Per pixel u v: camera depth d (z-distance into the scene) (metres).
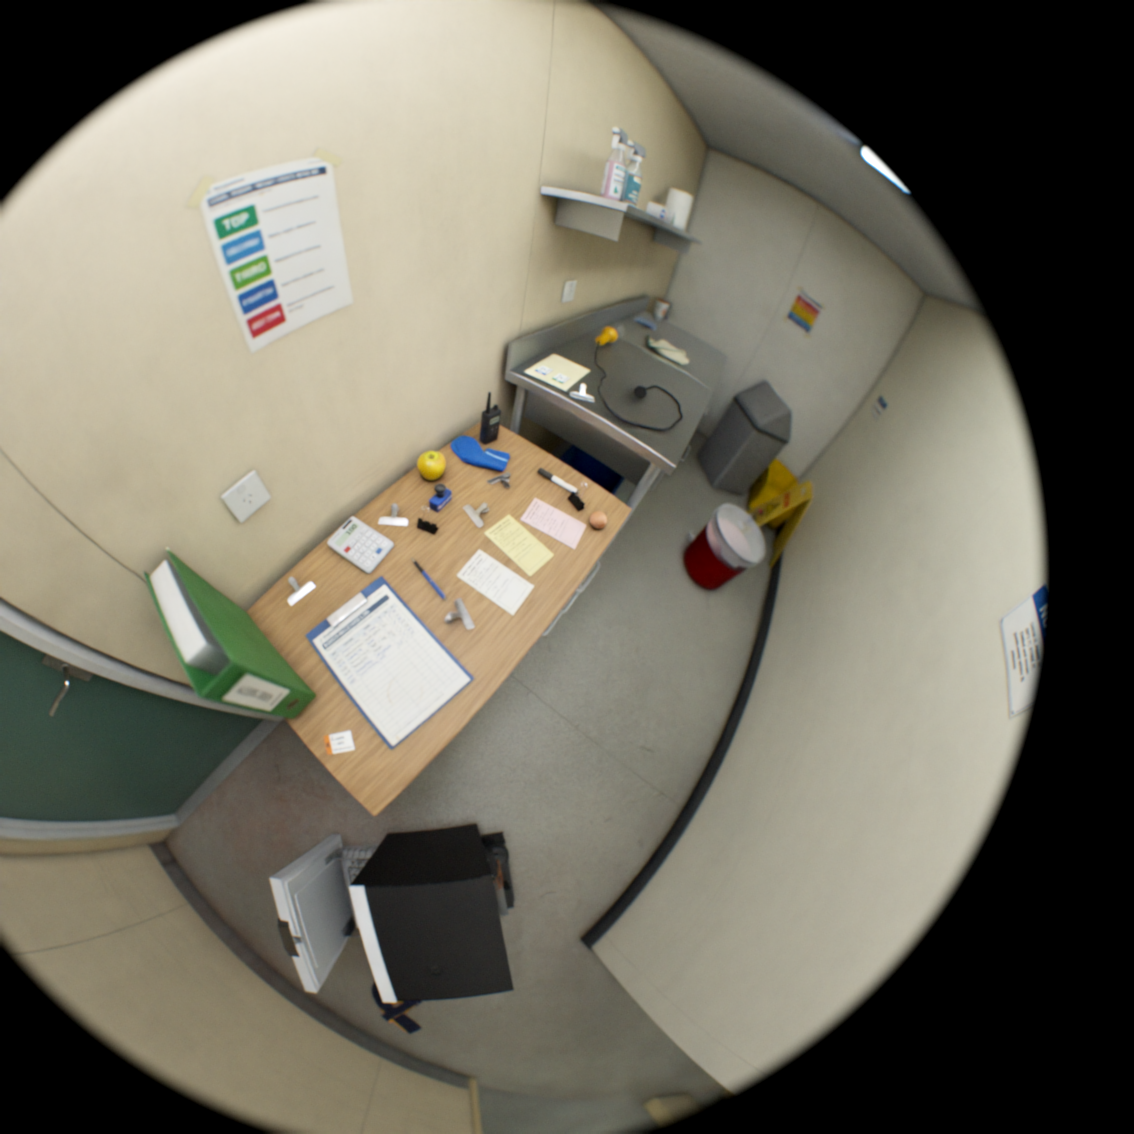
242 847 0.983
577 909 0.912
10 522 0.173
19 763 0.230
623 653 1.457
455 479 0.934
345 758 0.604
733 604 1.574
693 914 0.548
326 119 0.138
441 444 1.014
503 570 0.804
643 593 1.600
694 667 1.416
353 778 0.586
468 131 0.256
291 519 0.723
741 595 1.601
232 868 0.920
